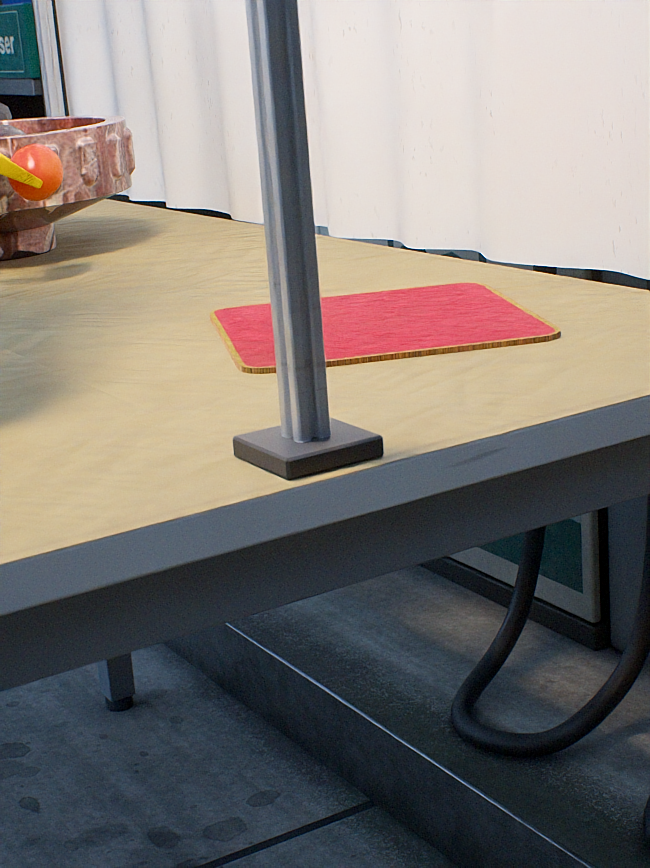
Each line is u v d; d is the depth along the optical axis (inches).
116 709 89.94
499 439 32.34
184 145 72.48
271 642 86.49
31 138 57.23
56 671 28.23
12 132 60.33
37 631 27.86
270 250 30.44
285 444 31.04
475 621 87.23
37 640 27.90
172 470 31.48
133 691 90.12
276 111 29.26
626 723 73.92
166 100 72.37
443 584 93.05
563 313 43.61
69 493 30.47
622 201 48.16
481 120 52.10
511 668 80.85
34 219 59.82
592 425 33.70
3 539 28.04
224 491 29.85
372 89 58.02
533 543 77.73
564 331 41.34
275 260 30.46
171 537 28.52
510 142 51.02
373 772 76.96
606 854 62.97
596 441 33.86
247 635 87.53
